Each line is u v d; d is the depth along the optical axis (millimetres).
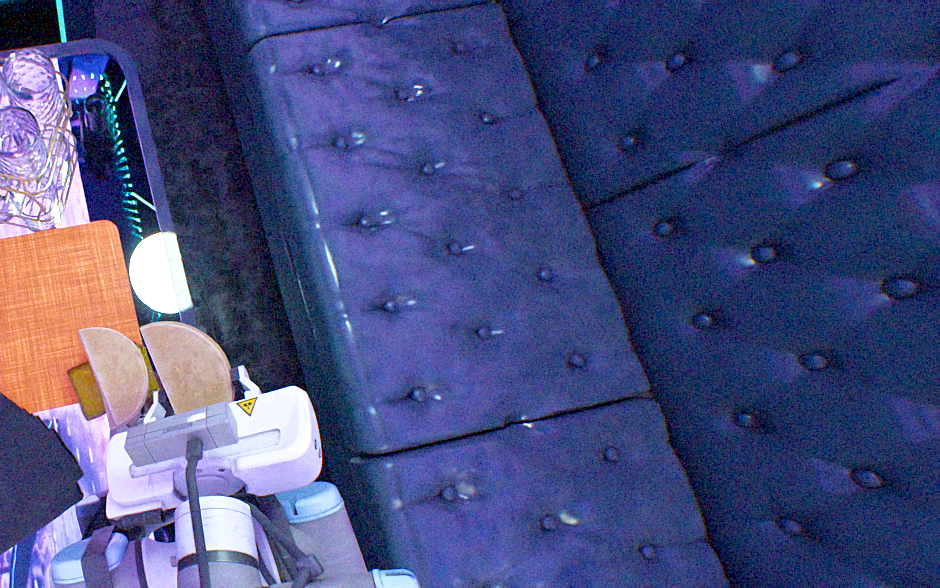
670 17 852
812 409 770
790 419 796
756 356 823
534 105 1050
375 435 898
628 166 951
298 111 1007
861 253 698
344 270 947
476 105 1039
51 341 718
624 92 934
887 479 720
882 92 660
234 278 1383
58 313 727
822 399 759
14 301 727
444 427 900
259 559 459
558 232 984
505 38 1074
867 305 706
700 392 903
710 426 902
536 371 930
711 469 905
